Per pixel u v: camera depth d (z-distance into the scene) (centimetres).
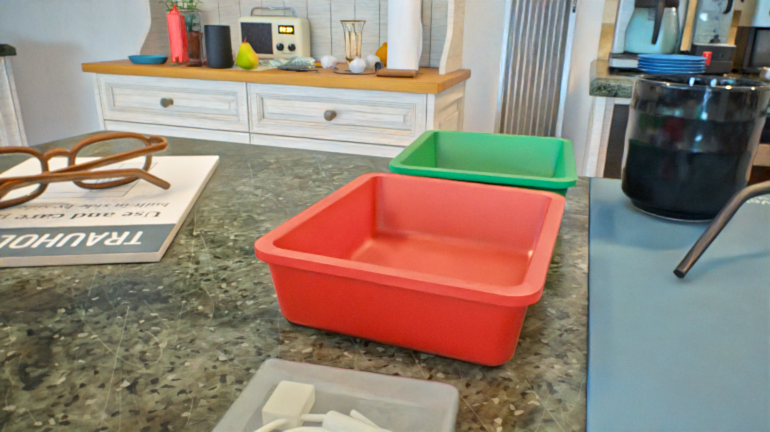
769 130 119.6
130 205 35.9
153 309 24.7
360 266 20.7
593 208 38.1
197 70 175.9
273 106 174.4
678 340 22.6
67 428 17.6
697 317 24.4
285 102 173.6
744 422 18.0
